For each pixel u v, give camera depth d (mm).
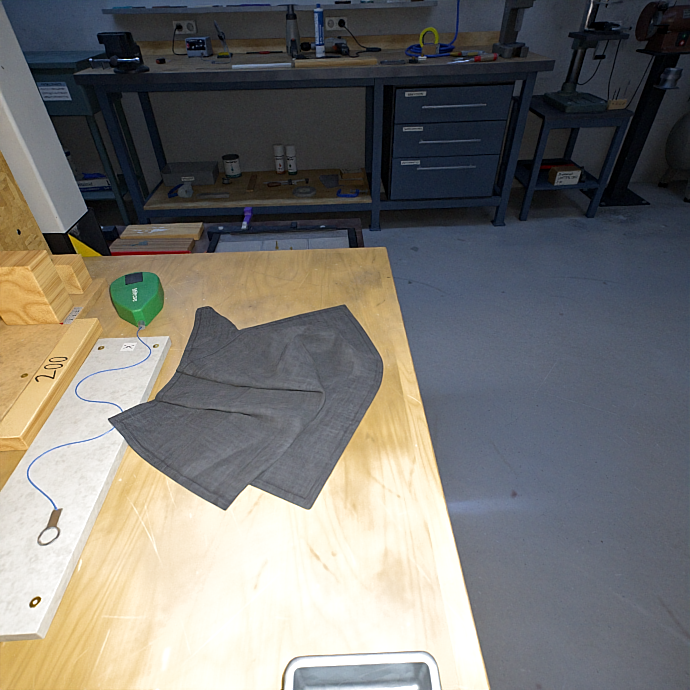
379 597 337
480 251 2592
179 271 727
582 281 2313
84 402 484
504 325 2037
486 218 2943
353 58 2316
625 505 1339
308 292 670
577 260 2483
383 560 358
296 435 445
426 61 2322
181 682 300
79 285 648
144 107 2872
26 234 709
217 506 394
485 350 1904
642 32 2554
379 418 474
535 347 1912
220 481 414
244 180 3040
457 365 1834
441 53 2541
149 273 664
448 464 1462
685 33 2507
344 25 2656
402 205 2752
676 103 3043
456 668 302
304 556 362
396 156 2556
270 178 3060
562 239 2683
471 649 310
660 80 2671
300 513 391
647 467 1440
